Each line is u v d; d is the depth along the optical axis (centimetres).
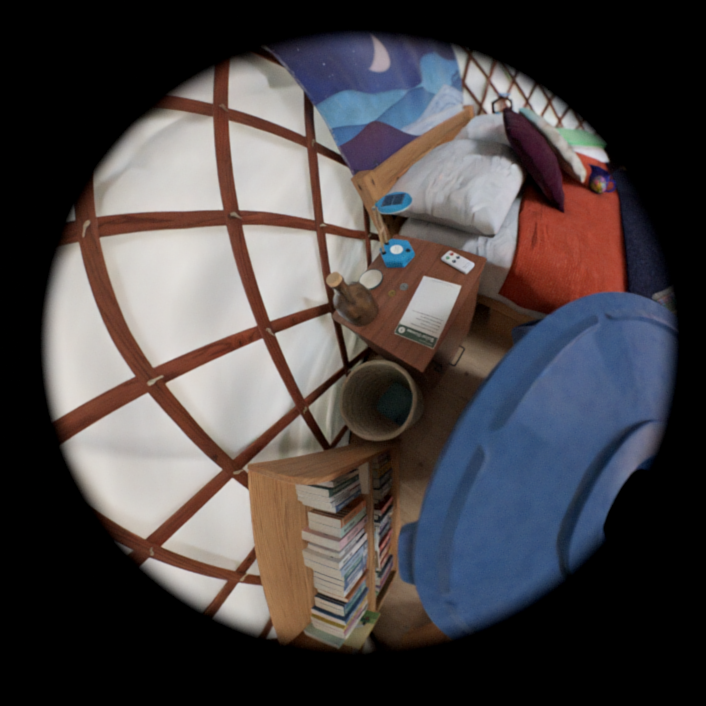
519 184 43.0
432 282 54.8
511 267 50.9
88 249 10.9
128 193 15.5
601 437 11.7
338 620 21.5
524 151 31.7
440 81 43.4
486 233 44.9
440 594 11.6
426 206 53.3
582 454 12.5
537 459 15.4
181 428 29.3
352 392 85.6
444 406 96.7
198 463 34.3
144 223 19.5
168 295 30.0
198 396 37.5
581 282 35.5
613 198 28.8
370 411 99.6
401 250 59.9
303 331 71.0
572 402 15.5
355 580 34.7
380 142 56.4
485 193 40.5
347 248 83.6
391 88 38.6
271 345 53.0
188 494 29.2
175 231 27.8
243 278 42.2
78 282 11.8
